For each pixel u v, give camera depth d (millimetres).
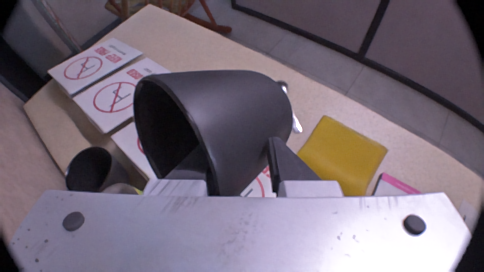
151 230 58
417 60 1167
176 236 57
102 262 50
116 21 1819
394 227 57
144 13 675
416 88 1282
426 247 51
